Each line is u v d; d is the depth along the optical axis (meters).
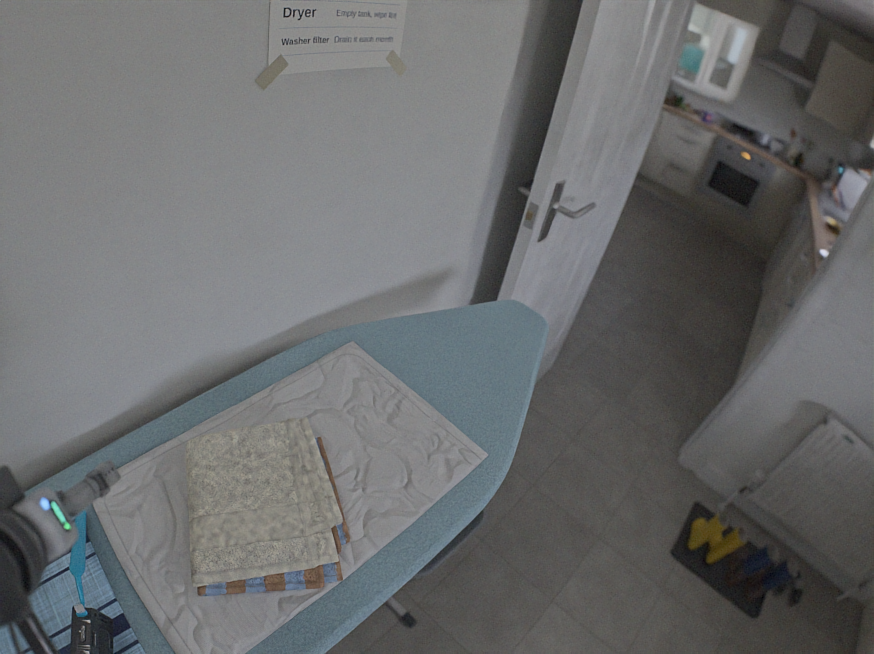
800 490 1.264
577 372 2.042
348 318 0.850
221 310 0.609
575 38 0.691
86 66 0.305
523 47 0.749
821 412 1.204
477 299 1.237
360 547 0.475
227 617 0.388
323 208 0.647
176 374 0.605
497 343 0.768
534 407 1.845
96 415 0.525
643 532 1.457
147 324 0.523
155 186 0.435
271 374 0.643
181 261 0.515
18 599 0.120
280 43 0.439
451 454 0.586
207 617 0.382
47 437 0.473
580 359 2.113
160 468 0.495
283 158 0.544
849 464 1.100
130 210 0.427
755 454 1.450
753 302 2.901
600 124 0.927
